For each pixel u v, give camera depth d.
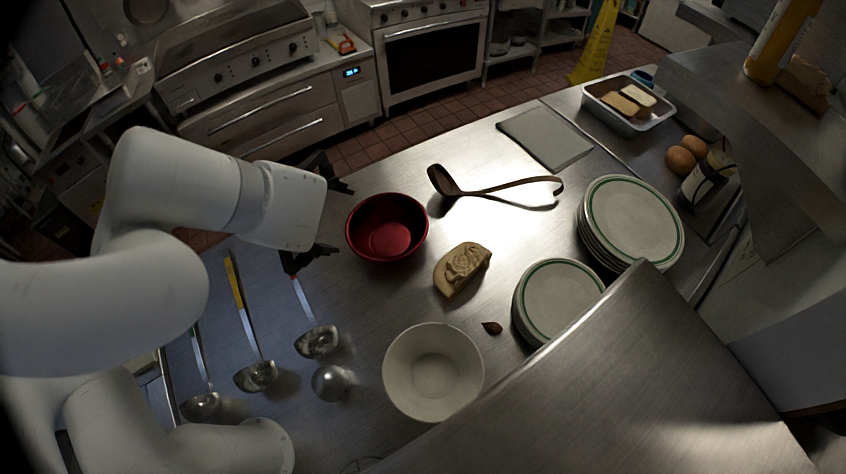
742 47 0.366
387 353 0.394
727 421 0.216
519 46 2.569
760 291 0.281
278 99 1.473
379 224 0.630
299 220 0.332
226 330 0.482
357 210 0.587
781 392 0.209
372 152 2.034
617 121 0.832
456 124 2.239
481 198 0.685
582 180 0.736
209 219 0.218
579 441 0.218
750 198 0.310
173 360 0.432
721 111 0.233
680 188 0.718
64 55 0.839
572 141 0.811
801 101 0.271
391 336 0.507
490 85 2.592
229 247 0.580
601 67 2.469
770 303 0.238
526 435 0.221
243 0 1.399
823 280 0.170
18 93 0.693
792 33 0.196
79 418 0.127
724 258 0.509
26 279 0.069
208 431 0.254
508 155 0.769
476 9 1.884
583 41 3.268
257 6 1.485
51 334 0.076
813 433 0.359
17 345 0.060
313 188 0.345
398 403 0.363
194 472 0.189
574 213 0.676
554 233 0.642
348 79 1.717
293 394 0.436
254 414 0.408
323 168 0.378
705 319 0.380
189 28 1.292
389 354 0.396
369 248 0.595
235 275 0.546
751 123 0.211
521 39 2.502
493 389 0.245
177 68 1.090
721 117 0.236
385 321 0.521
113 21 0.954
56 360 0.078
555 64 2.955
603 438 0.218
